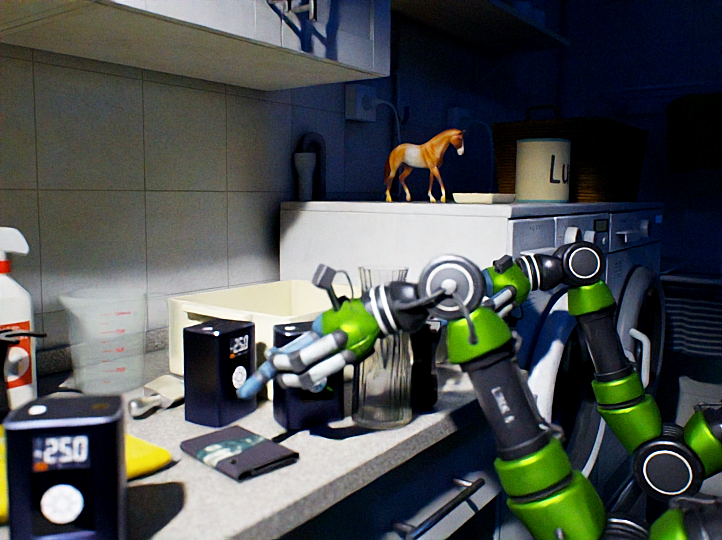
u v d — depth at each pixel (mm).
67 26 882
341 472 702
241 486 665
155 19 842
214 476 688
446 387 1011
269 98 1445
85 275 1117
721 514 615
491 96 2339
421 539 901
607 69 2746
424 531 816
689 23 2550
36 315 1053
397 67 1816
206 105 1305
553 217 1304
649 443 1010
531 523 674
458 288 692
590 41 2780
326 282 707
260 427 833
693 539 611
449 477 957
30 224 1036
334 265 1366
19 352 890
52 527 503
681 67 2578
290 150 1510
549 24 2739
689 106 2372
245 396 699
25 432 492
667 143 2439
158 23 862
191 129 1278
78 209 1100
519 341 718
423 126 1977
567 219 1353
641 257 1901
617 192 1853
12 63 998
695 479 984
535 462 670
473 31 2020
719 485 2604
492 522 1158
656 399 2724
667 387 2694
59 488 502
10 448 492
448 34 2063
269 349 733
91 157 1113
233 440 753
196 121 1287
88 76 1099
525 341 1220
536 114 2686
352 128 1694
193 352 830
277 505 626
